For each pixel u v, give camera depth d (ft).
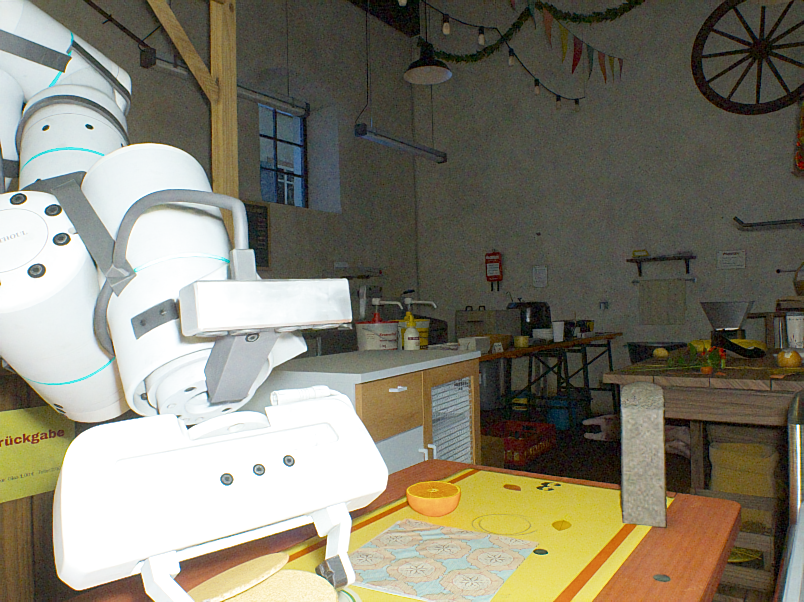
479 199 20.983
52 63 2.158
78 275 1.329
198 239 1.368
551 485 2.976
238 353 1.129
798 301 8.706
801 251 15.473
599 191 18.550
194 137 14.809
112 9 13.179
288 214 17.304
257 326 1.015
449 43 21.708
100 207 1.406
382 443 5.008
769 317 11.004
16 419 4.628
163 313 1.230
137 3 13.694
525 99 19.980
